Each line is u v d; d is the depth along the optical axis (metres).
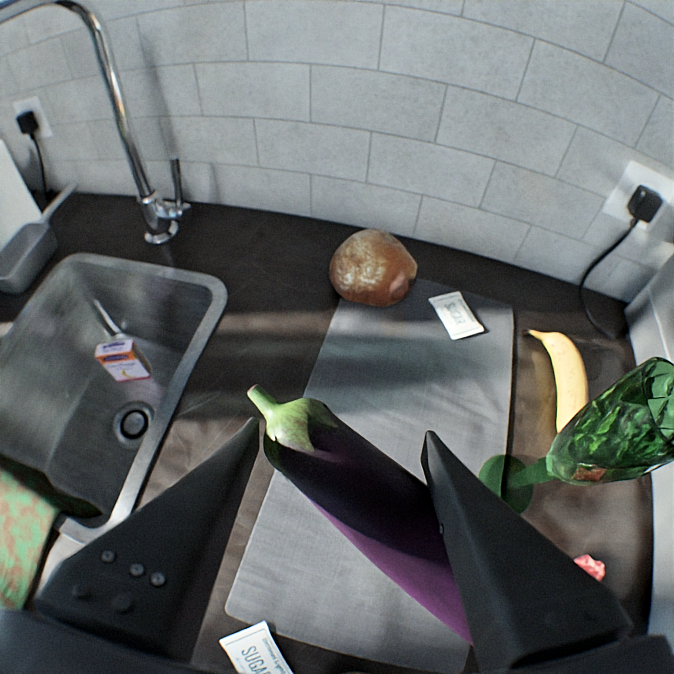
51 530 0.279
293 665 0.241
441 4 0.251
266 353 0.400
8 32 0.286
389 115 0.368
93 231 0.506
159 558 0.072
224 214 0.525
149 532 0.079
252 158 0.457
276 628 0.256
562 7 0.213
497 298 0.459
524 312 0.449
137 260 0.471
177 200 0.433
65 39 0.312
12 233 0.481
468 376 0.393
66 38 0.311
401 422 0.362
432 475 0.134
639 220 0.349
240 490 0.119
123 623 0.053
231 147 0.448
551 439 0.358
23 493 0.285
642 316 0.398
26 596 0.234
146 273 0.456
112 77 0.290
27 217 0.492
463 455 0.345
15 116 0.424
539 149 0.347
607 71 0.246
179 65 0.351
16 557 0.252
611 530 0.302
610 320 0.454
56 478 0.474
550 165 0.358
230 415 0.361
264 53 0.330
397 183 0.443
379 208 0.483
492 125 0.344
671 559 0.242
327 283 0.457
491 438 0.355
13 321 0.408
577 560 0.280
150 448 0.334
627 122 0.279
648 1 0.168
